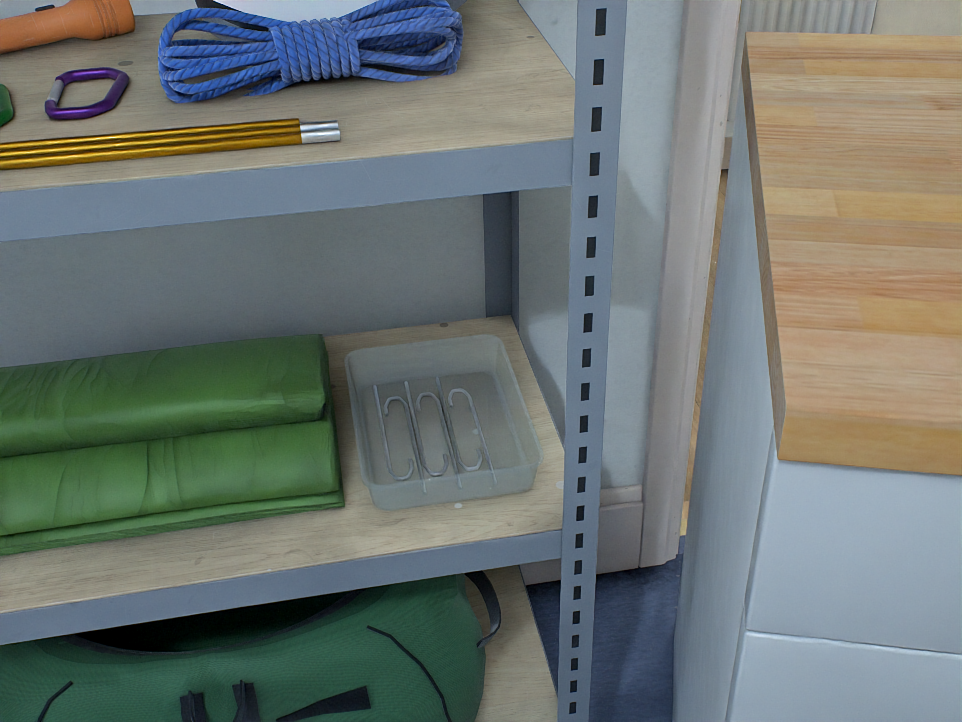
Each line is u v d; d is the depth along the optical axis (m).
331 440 1.142
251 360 1.170
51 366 1.185
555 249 1.430
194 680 1.242
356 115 0.910
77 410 1.089
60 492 1.092
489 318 1.437
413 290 1.425
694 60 1.299
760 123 0.926
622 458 1.660
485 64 1.005
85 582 1.059
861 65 1.033
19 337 1.358
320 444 1.138
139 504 1.097
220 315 1.393
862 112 0.940
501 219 1.365
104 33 1.073
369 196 0.860
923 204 0.795
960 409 0.595
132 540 1.105
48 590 1.052
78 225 0.829
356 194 0.857
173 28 0.909
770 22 2.721
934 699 0.727
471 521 1.117
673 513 1.732
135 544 1.101
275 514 1.126
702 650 1.072
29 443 1.087
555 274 1.452
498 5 1.152
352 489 1.162
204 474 1.112
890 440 0.600
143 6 1.167
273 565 1.072
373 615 1.299
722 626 0.880
